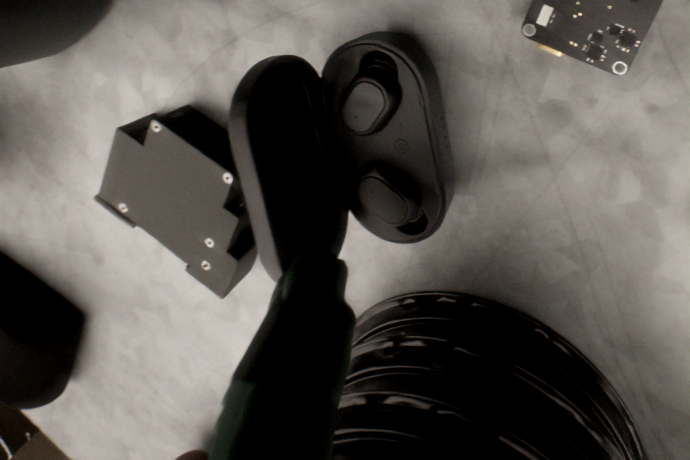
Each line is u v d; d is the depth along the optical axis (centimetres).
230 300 21.3
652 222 14.6
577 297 15.9
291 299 10.7
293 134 14.7
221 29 18.5
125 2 19.9
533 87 15.0
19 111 23.5
